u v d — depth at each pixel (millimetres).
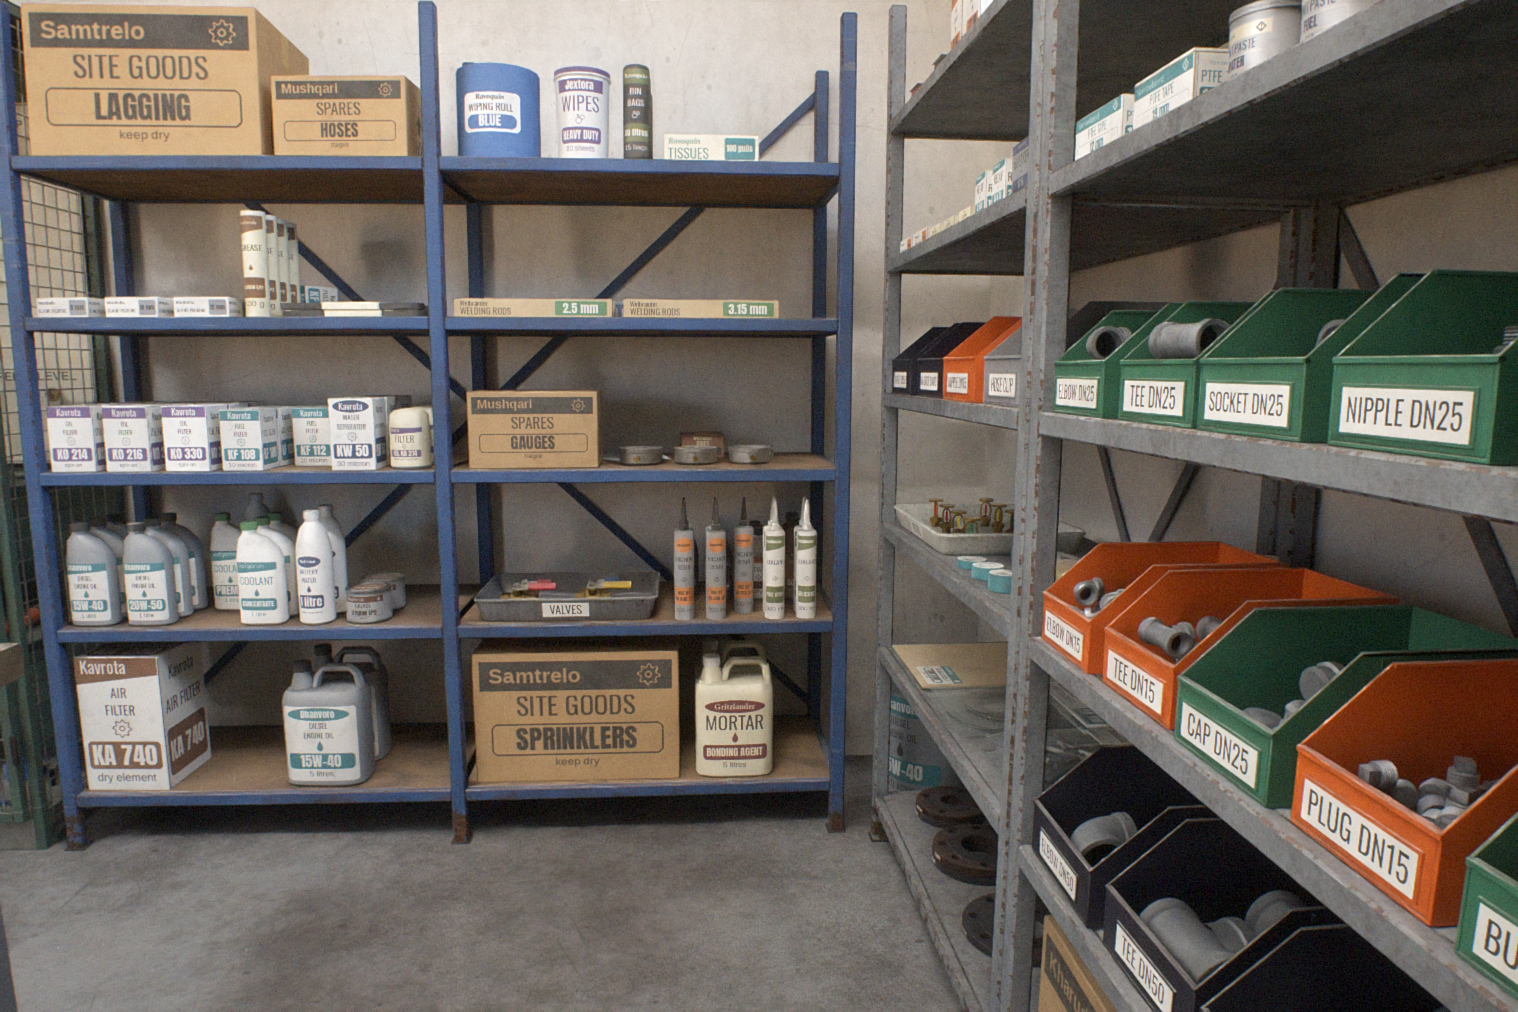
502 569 2692
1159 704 947
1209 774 830
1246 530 1462
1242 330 852
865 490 2740
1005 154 2545
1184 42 1486
